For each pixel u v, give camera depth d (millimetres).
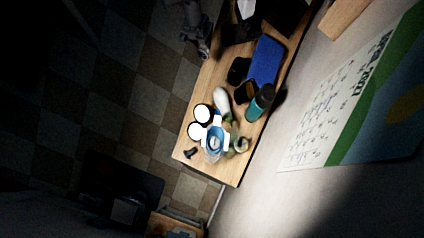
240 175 1062
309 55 766
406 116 255
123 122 1588
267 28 868
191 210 1935
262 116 985
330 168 376
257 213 678
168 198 1854
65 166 1611
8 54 1182
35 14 1297
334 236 304
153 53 1480
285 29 855
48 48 1362
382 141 277
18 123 1464
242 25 754
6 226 1018
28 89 1387
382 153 270
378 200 255
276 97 1057
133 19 1396
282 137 718
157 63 1504
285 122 748
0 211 1121
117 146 1635
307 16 882
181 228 1379
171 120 1648
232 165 1036
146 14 1401
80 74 1440
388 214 235
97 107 1523
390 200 239
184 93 1602
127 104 1553
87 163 1630
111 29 1392
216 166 1022
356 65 412
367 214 263
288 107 781
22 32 1195
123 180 1725
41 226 1157
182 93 1600
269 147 834
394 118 272
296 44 910
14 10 1273
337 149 370
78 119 1525
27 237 1007
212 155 833
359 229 266
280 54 849
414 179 221
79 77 1444
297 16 779
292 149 576
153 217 1354
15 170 1555
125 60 1462
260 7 810
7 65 1204
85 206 1714
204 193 1904
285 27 846
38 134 1508
